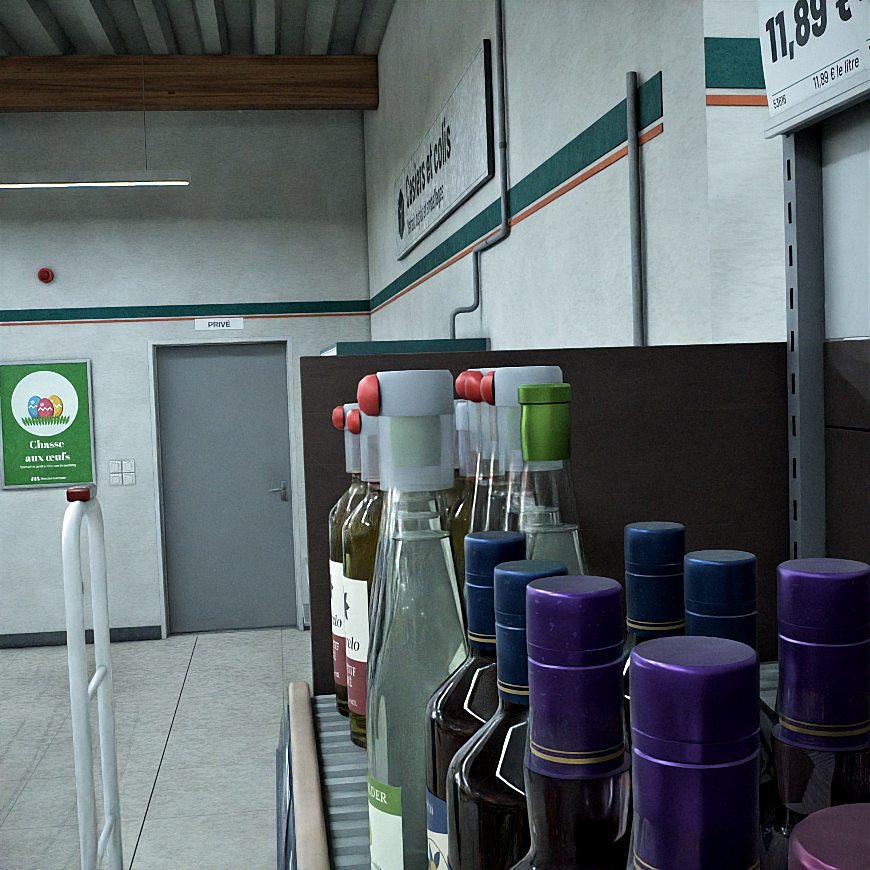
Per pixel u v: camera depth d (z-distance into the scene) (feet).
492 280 11.681
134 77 21.677
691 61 6.000
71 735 19.022
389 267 21.676
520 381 2.445
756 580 1.576
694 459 4.293
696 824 0.857
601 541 4.257
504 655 1.546
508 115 10.578
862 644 1.206
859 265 3.963
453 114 13.181
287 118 25.764
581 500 4.237
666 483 4.282
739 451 4.317
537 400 2.177
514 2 10.119
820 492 4.265
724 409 4.299
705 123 5.851
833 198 4.125
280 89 22.086
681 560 1.885
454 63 13.421
